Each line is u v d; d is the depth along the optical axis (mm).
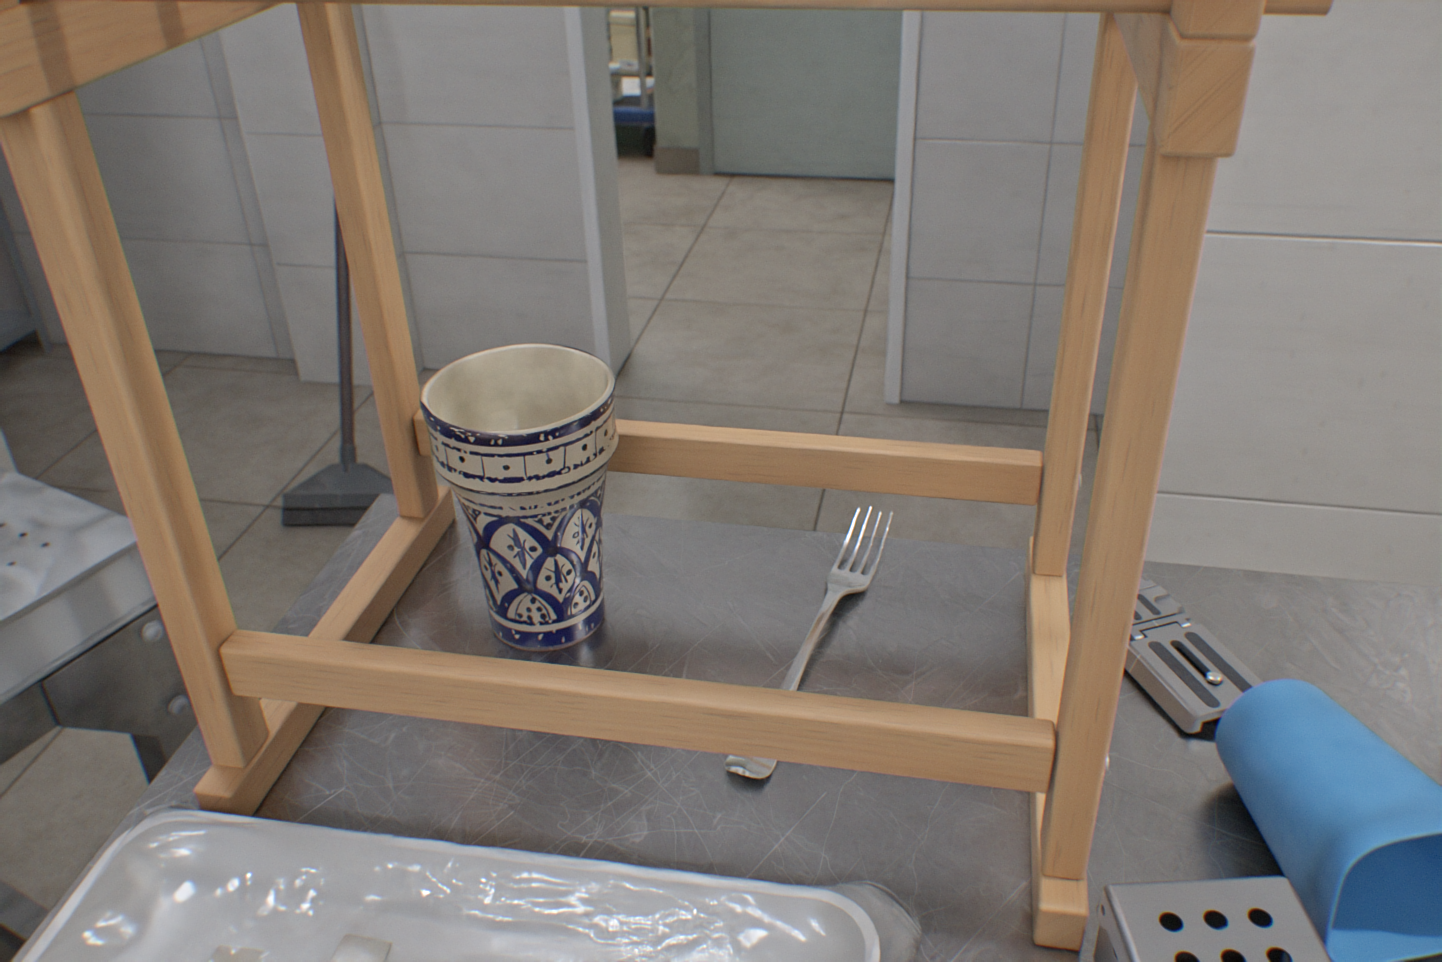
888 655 600
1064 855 450
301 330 2699
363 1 345
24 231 2823
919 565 663
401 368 630
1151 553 1306
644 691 458
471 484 545
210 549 478
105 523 859
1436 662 587
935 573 656
